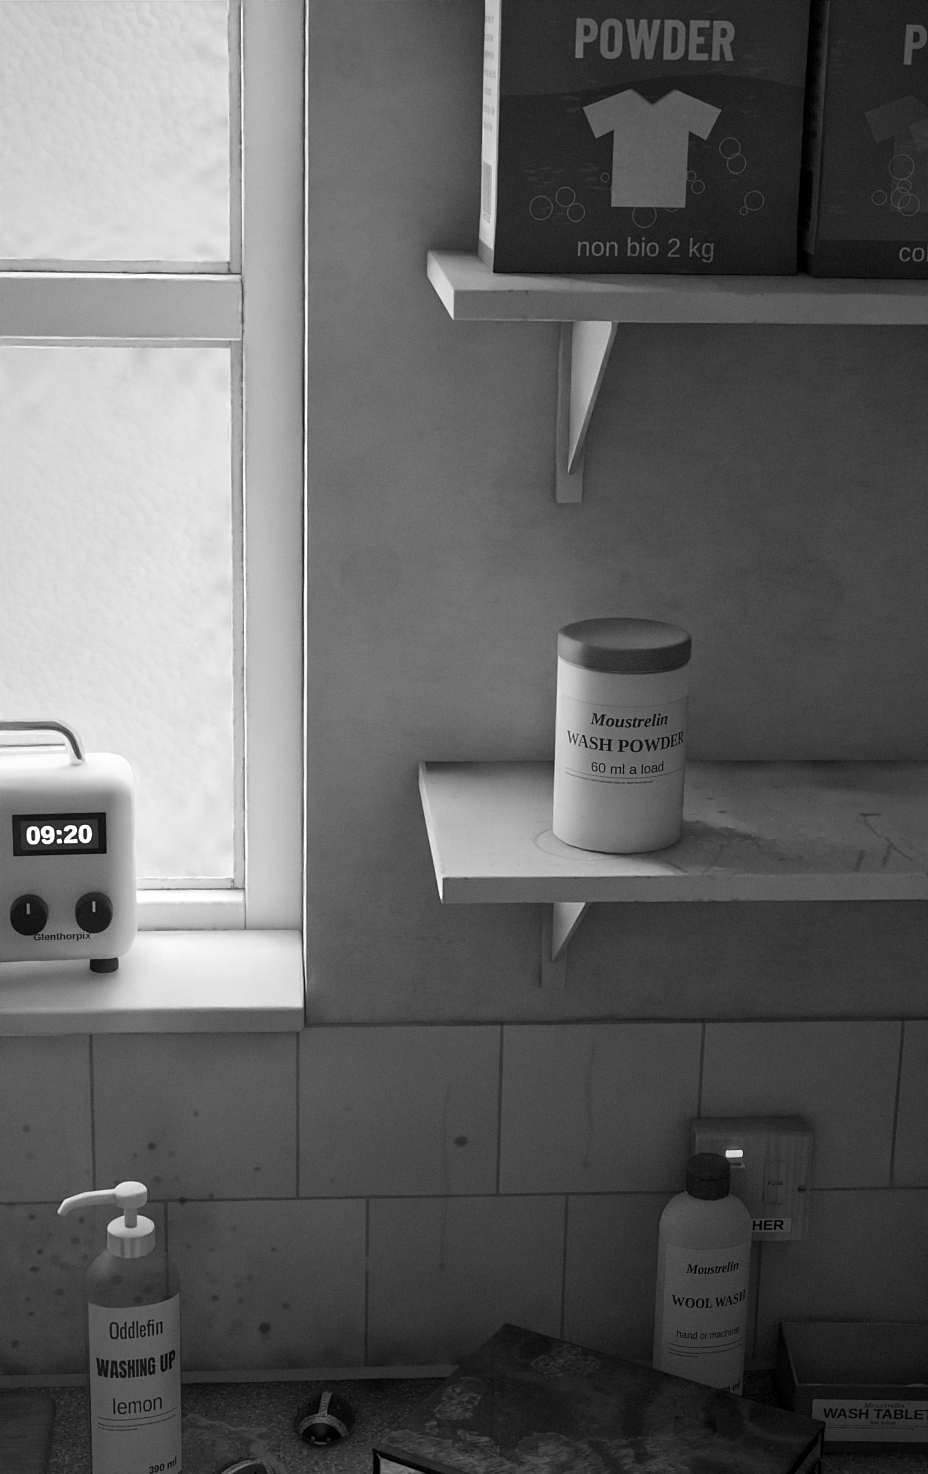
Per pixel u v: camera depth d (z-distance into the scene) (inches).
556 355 64.54
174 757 73.45
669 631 60.62
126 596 71.94
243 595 72.03
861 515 66.40
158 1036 68.86
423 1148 70.46
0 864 68.36
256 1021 68.23
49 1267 70.65
